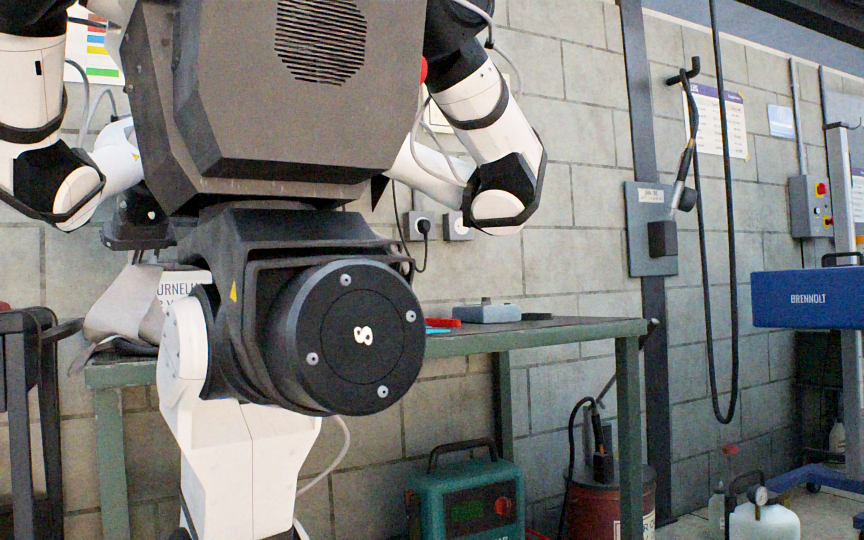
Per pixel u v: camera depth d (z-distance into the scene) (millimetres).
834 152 2247
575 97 2123
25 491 805
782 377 2656
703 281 2259
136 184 899
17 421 805
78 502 1329
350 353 424
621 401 1401
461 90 761
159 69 492
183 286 1210
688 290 2359
